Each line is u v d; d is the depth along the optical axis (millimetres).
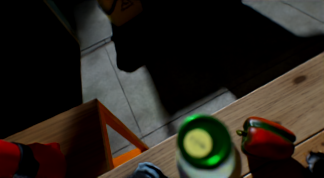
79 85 1730
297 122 373
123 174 397
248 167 350
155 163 394
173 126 1288
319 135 352
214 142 151
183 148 154
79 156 526
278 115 389
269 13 1662
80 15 2458
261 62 1404
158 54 1708
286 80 427
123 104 1492
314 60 438
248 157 359
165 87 1486
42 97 1759
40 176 444
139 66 1681
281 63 1359
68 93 1706
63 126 597
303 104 389
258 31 1577
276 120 384
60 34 1865
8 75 1943
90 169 497
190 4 2011
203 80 1437
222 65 1473
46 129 607
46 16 1691
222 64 1478
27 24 1672
